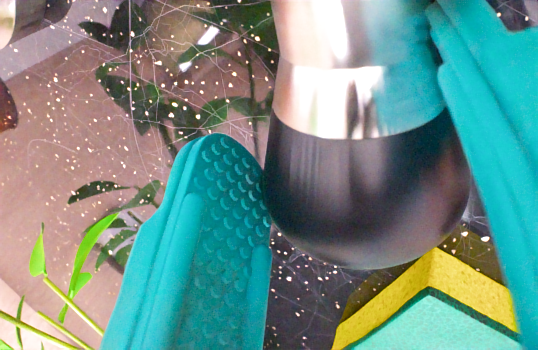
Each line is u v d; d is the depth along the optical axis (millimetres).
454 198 76
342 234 76
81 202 219
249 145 142
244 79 127
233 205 92
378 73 64
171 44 130
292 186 81
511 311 124
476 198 116
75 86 162
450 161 74
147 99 149
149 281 68
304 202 79
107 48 142
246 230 92
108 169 187
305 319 195
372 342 144
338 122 69
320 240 80
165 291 64
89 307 330
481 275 131
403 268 147
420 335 131
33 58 163
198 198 79
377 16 59
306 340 208
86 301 323
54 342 172
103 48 143
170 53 132
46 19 146
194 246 73
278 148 82
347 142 70
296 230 83
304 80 71
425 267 130
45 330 453
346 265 82
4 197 272
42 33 151
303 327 201
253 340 75
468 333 120
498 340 116
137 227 208
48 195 233
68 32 145
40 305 417
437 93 69
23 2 128
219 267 80
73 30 143
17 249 331
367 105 66
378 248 76
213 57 126
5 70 178
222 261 81
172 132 154
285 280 182
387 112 66
